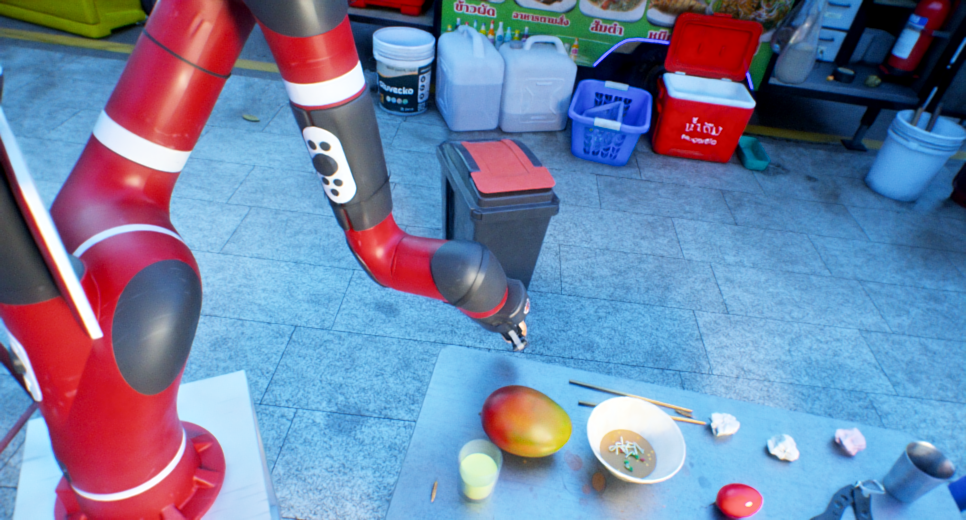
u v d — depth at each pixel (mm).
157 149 718
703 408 1053
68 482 740
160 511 767
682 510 892
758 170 2974
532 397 908
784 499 926
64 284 470
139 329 616
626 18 2926
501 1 2939
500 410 896
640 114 3036
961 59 2856
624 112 3111
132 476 705
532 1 2923
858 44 3310
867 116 3214
